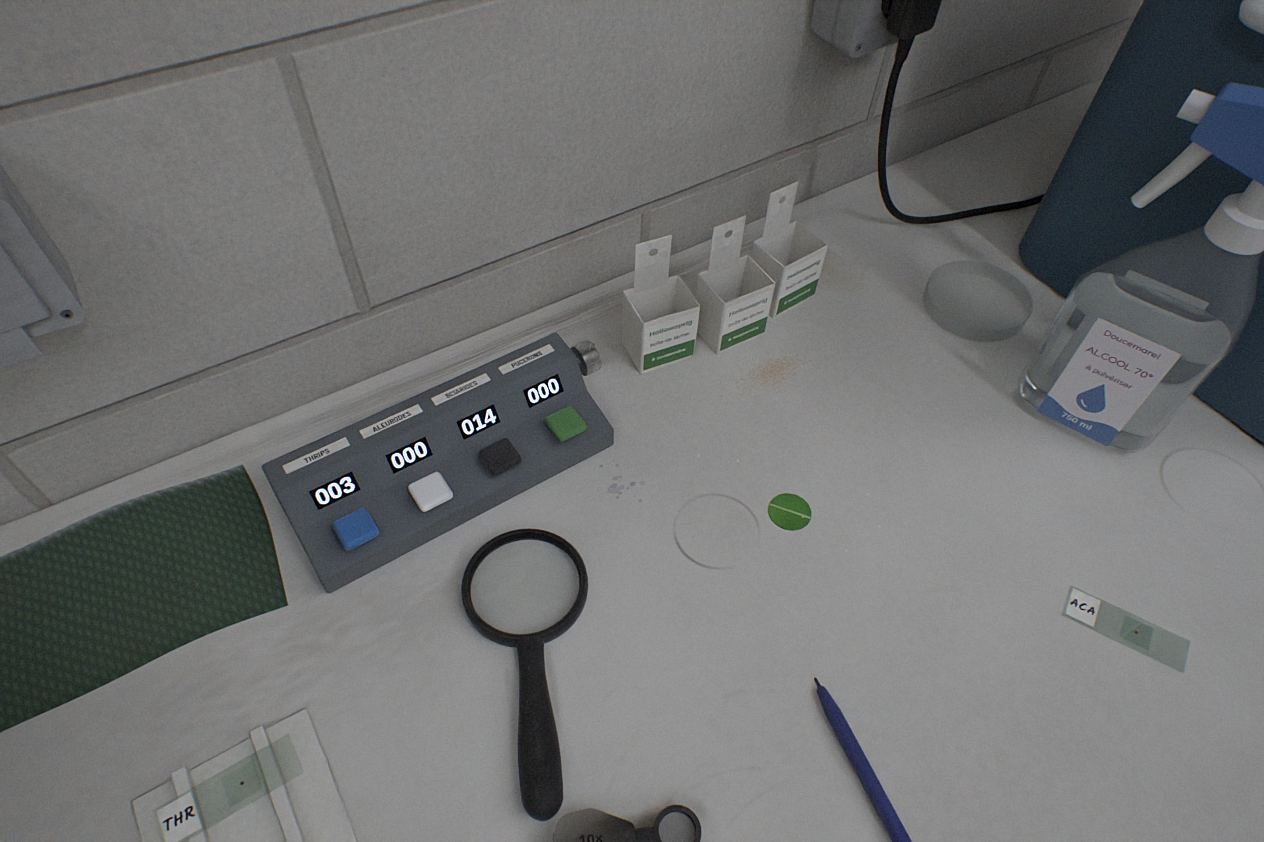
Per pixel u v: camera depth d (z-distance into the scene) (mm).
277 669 538
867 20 645
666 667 544
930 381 698
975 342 726
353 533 552
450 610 565
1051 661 552
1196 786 508
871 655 552
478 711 524
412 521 579
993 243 805
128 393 585
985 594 580
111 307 535
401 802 492
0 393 536
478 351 708
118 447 612
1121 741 522
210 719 519
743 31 655
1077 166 697
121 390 580
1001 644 559
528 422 626
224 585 572
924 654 553
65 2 416
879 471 641
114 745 509
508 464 589
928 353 717
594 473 635
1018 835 488
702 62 654
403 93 539
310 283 601
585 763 507
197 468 630
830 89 756
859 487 632
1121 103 645
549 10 554
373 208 586
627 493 624
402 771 502
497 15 537
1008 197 849
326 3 478
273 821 481
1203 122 494
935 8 637
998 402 685
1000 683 543
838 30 659
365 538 552
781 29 675
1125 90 639
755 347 717
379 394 677
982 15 799
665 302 701
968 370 706
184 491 617
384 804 491
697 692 534
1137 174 656
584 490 625
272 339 617
